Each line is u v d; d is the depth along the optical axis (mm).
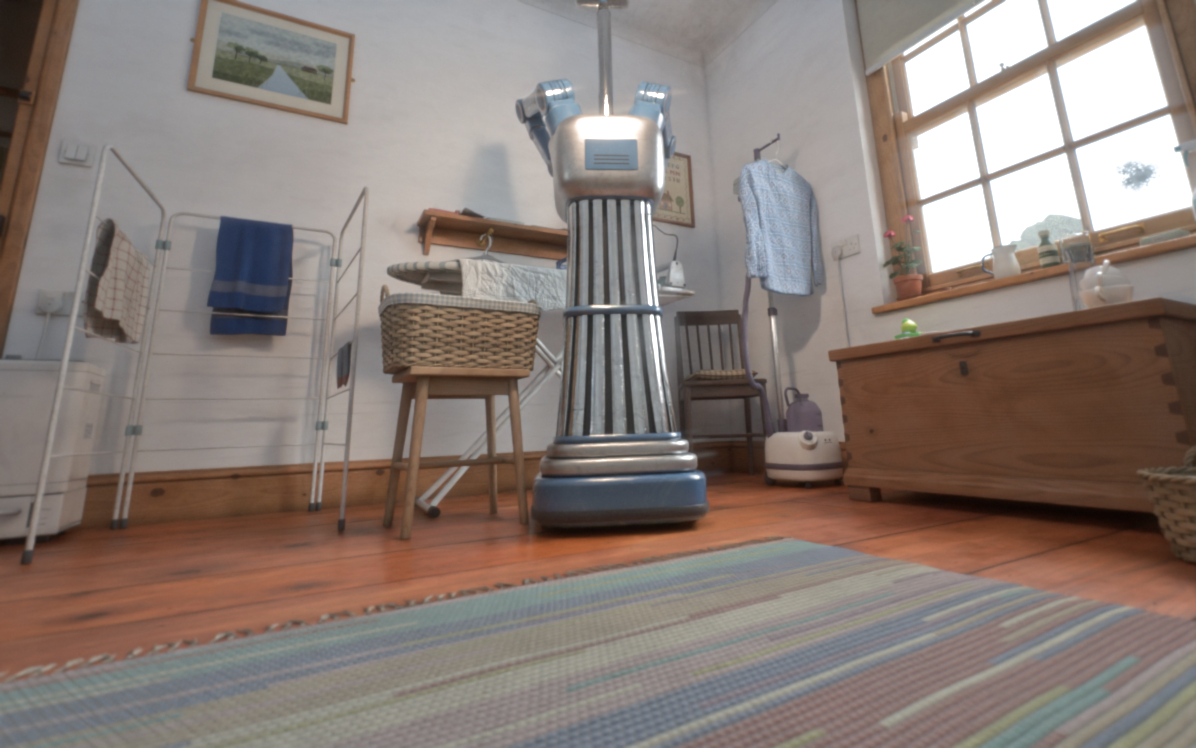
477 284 1988
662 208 3197
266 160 2238
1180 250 1549
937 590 843
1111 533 1223
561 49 3083
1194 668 565
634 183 1693
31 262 1830
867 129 2551
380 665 636
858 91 2579
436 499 1857
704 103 3557
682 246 3221
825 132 2694
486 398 1842
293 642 716
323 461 2044
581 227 1685
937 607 769
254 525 1719
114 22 2080
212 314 1989
